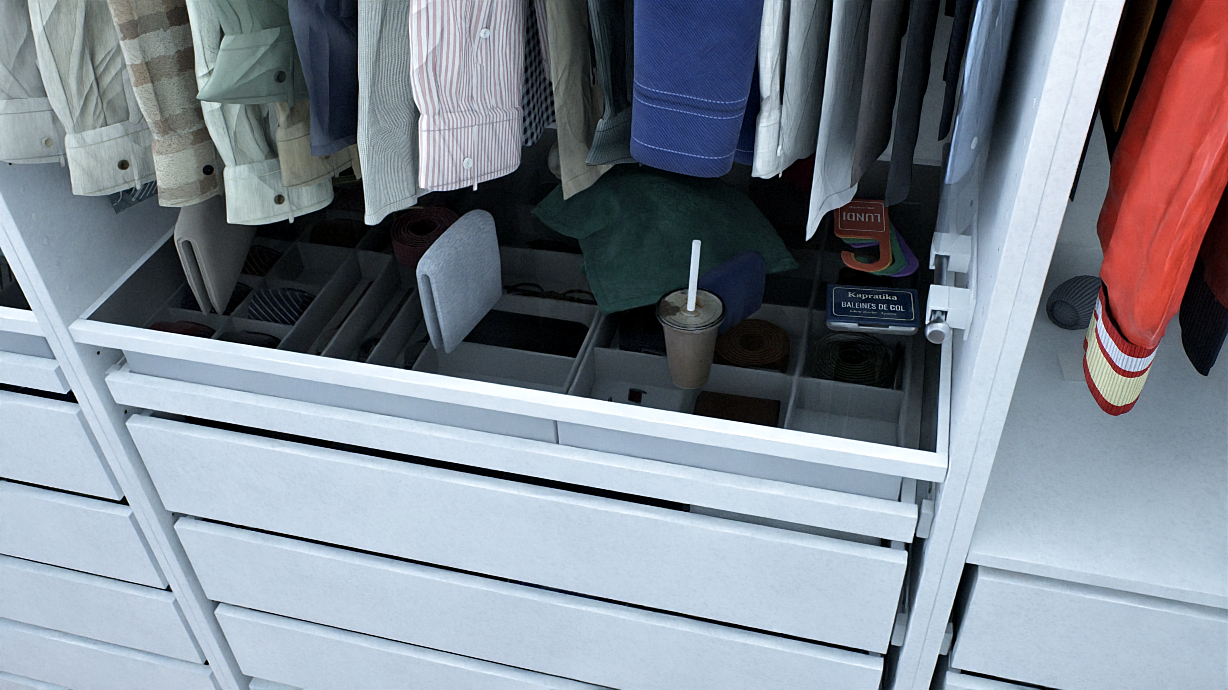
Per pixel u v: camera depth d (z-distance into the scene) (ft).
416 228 4.146
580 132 3.196
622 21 2.904
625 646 4.283
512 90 3.064
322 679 5.168
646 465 3.595
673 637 4.153
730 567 3.781
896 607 3.682
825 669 4.023
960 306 3.142
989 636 3.649
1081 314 4.096
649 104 2.732
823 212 3.198
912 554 4.051
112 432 4.249
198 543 4.652
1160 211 2.310
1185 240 2.214
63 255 3.832
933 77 4.348
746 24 2.581
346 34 2.905
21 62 3.244
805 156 3.129
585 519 3.825
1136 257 2.407
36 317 3.897
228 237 3.976
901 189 3.071
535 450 3.670
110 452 4.347
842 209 4.213
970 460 3.141
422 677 4.891
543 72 3.382
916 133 3.242
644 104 2.739
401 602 4.520
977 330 2.976
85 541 4.911
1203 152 2.144
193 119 3.174
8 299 4.399
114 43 3.190
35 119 3.324
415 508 4.057
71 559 5.060
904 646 3.815
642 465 3.595
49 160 3.406
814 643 4.321
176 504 4.494
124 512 4.687
